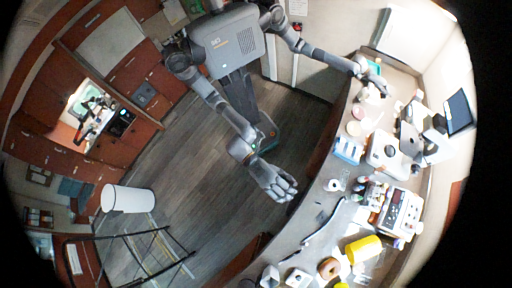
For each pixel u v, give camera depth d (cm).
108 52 110.0
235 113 51.5
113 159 152.5
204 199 135.2
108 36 101.3
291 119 157.4
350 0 52.3
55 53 61.0
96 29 86.1
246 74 83.5
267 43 137.2
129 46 127.9
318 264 27.2
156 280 80.5
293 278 25.8
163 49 185.5
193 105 221.3
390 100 48.6
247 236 102.4
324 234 33.5
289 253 33.7
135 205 115.5
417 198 17.9
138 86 163.7
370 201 29.3
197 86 55.2
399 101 45.2
